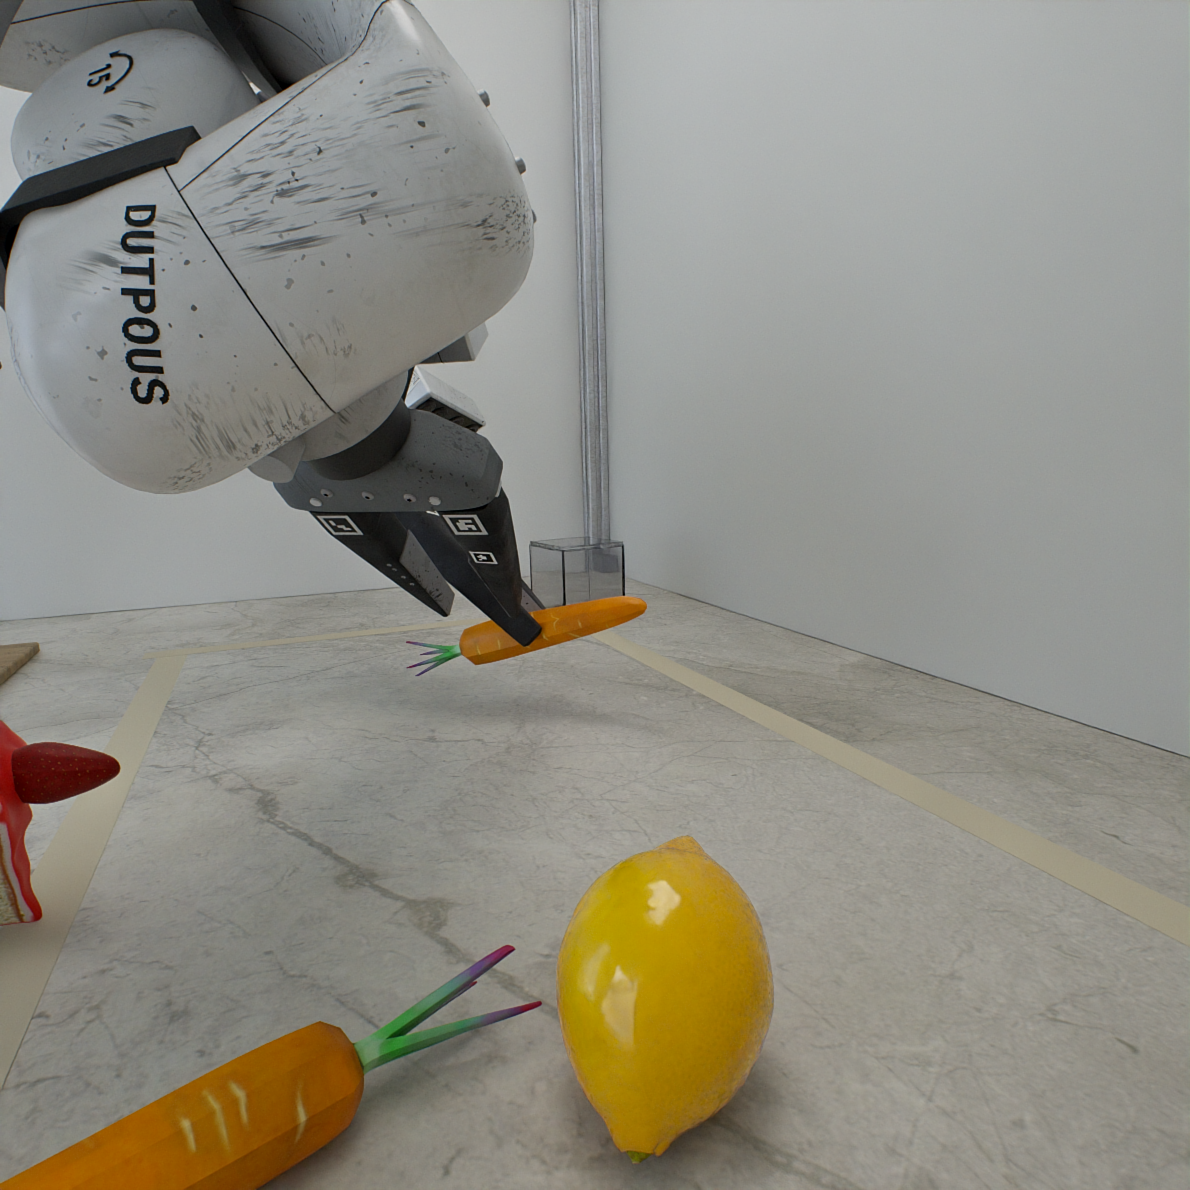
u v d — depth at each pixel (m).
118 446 0.200
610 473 1.155
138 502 0.966
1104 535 0.485
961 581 0.588
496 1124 0.217
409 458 0.362
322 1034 0.213
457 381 1.088
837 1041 0.244
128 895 0.336
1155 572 0.459
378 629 0.836
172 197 0.191
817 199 0.695
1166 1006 0.255
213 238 0.190
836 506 0.708
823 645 0.725
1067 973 0.272
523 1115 0.219
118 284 0.188
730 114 0.803
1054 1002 0.258
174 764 0.479
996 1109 0.218
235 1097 0.191
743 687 0.604
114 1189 0.171
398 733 0.523
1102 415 0.479
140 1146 0.178
